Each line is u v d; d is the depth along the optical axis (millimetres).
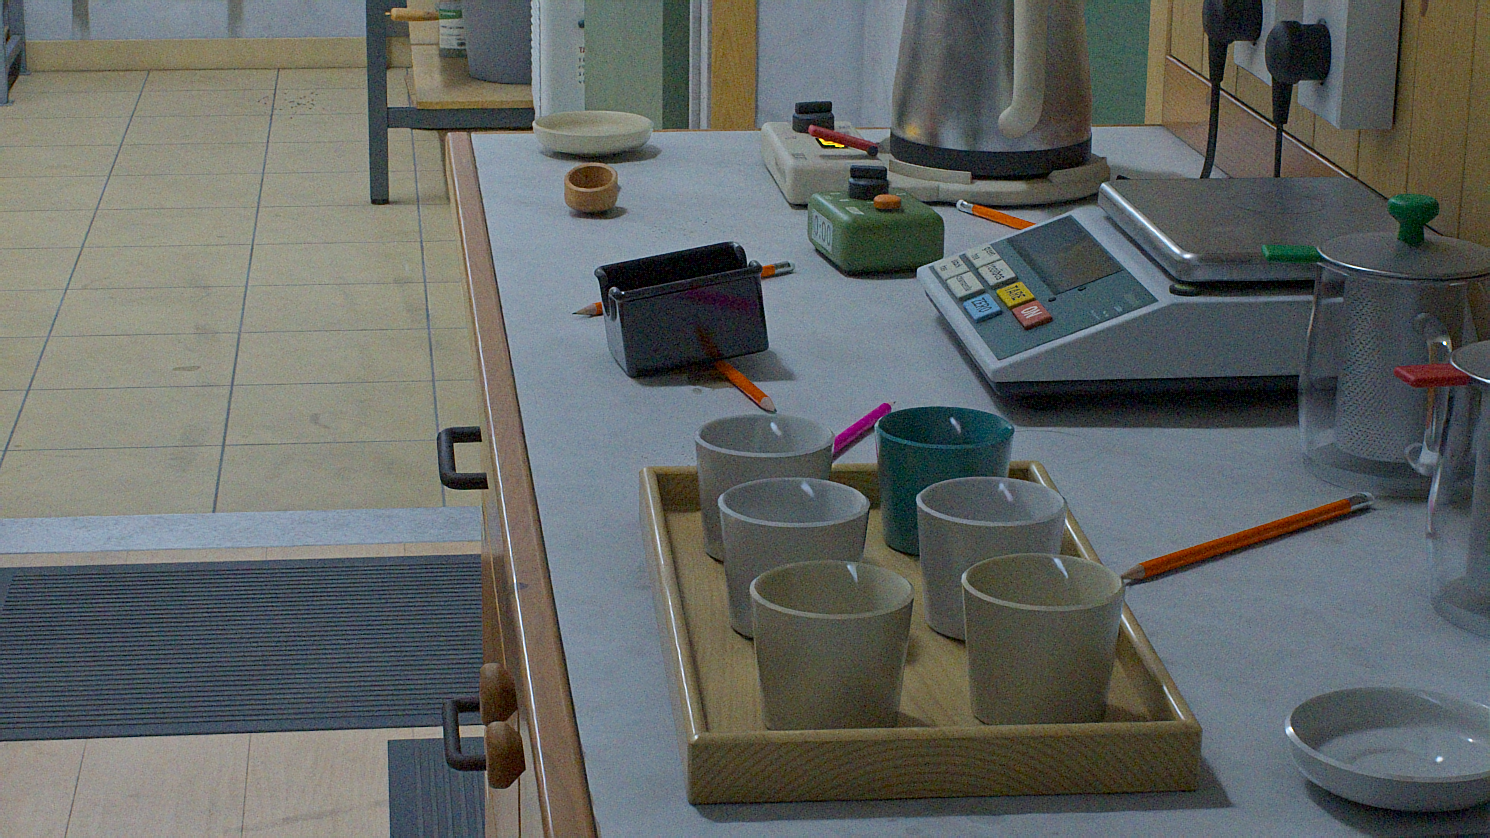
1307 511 1456
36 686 3589
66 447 4524
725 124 3994
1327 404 1661
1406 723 1191
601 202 2074
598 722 1209
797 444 1401
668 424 1608
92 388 4831
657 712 1220
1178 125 2372
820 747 1129
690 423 1611
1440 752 1171
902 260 1928
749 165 2256
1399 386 1499
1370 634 1316
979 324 1687
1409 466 1553
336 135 6826
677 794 1142
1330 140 2001
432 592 3922
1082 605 1161
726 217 2087
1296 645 1302
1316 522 1458
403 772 3361
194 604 3869
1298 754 1140
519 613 1328
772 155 2185
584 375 1698
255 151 6645
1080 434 1600
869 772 1134
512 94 6170
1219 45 2034
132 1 7554
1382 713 1193
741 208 2114
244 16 7601
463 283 1965
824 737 1130
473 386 4869
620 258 1967
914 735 1133
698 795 1131
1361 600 1357
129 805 3272
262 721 3498
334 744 3444
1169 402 1661
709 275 1687
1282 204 1748
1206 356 1625
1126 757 1142
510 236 2024
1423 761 1168
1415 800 1111
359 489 4347
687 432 1595
